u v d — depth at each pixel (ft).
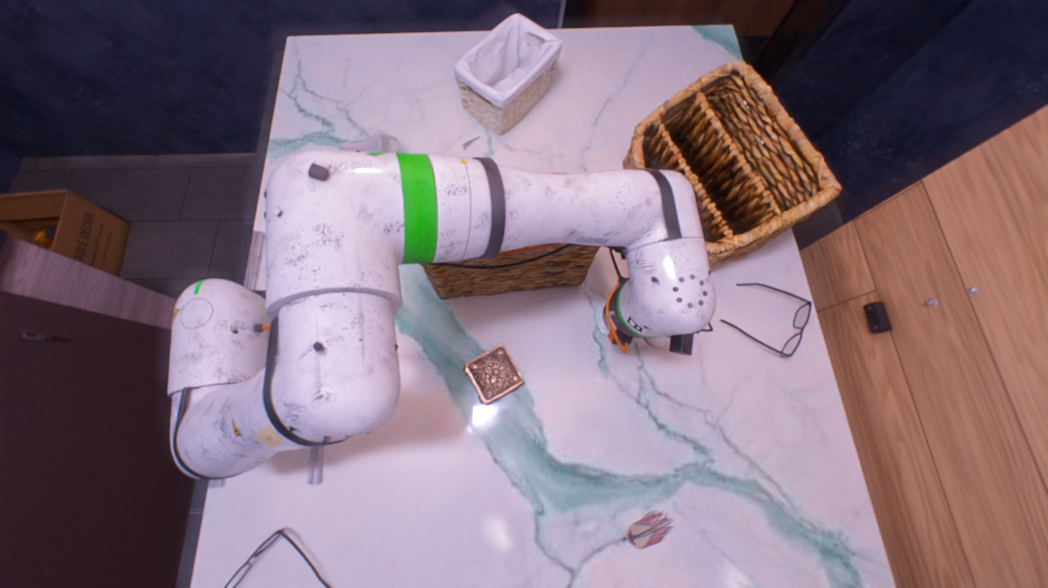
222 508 2.592
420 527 2.557
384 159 1.355
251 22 4.732
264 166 3.414
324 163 1.279
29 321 3.537
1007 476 2.064
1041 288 1.919
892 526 2.682
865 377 2.858
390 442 2.716
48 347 3.651
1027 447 1.983
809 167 2.468
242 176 6.800
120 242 6.305
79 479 3.798
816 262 3.277
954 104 4.900
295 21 4.732
